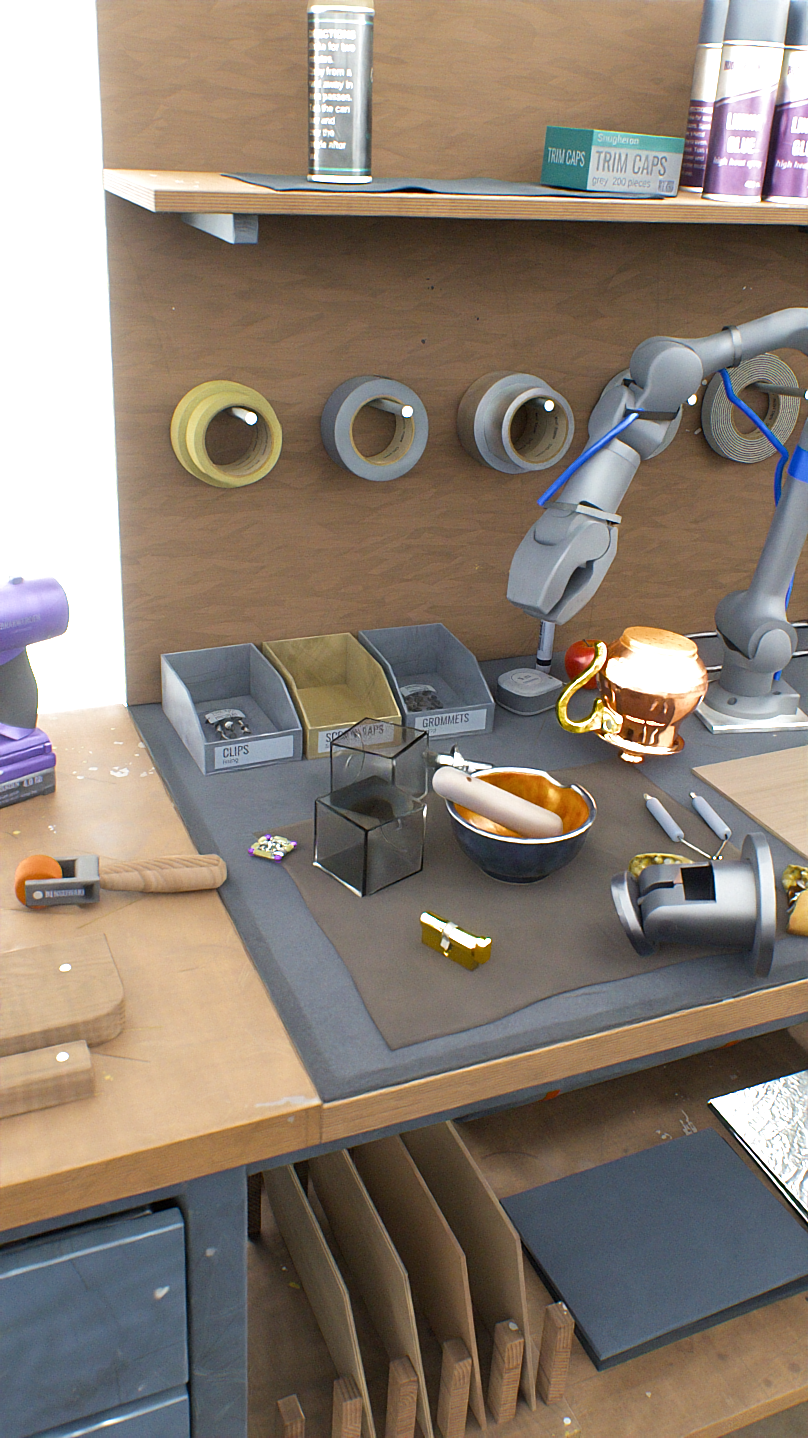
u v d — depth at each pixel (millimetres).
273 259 1435
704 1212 1759
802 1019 1252
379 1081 1016
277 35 1342
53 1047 987
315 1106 991
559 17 1452
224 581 1570
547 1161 1867
